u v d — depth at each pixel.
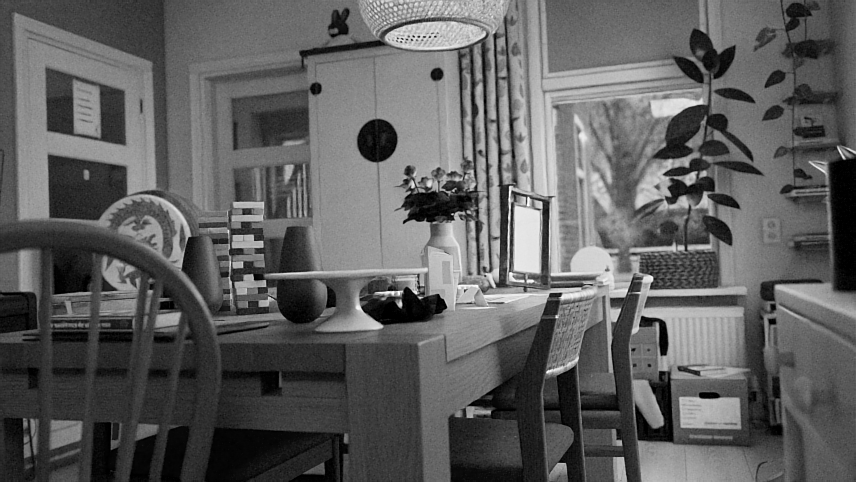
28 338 1.360
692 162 3.838
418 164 4.069
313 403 1.136
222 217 2.034
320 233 4.239
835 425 0.692
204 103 4.990
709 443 3.421
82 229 0.865
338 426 1.121
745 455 3.230
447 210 2.542
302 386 1.143
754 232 3.949
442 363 1.146
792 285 1.029
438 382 1.126
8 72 3.871
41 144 4.054
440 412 1.128
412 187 2.667
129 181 4.705
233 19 4.928
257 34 4.872
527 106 4.326
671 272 3.881
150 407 1.241
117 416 1.264
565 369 1.637
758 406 3.917
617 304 4.156
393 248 4.105
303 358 1.120
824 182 3.852
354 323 1.262
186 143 5.023
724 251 3.975
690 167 3.806
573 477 1.902
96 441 1.793
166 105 5.076
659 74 4.103
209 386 1.025
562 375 1.914
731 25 3.999
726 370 3.529
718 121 3.809
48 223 0.843
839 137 3.807
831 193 0.840
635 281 2.256
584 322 1.704
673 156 3.899
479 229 4.218
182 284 0.959
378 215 4.135
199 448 1.028
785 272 3.900
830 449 0.721
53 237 0.846
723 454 3.260
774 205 3.921
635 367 3.570
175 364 0.976
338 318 1.275
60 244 0.854
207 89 5.030
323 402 1.130
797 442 1.037
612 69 4.201
